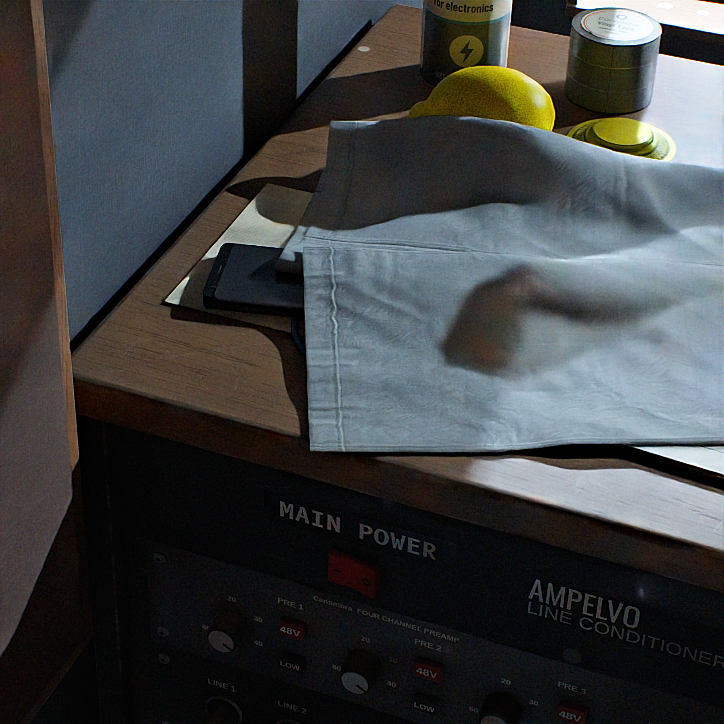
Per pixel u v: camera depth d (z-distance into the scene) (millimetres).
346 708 1117
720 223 1168
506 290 1077
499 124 1163
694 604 964
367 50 1380
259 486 1038
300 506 1034
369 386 1011
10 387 886
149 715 1201
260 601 1092
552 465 967
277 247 1137
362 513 1019
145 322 1066
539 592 1001
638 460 973
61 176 1005
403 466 964
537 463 968
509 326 1056
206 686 1156
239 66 1213
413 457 969
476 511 957
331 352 1035
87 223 1051
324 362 1027
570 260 1111
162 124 1117
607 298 1070
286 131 1268
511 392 1015
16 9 803
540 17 1699
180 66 1122
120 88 1049
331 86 1328
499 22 1294
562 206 1162
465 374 1023
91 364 1030
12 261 857
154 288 1097
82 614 1043
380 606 1056
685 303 1068
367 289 1072
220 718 1152
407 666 1075
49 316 908
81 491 1013
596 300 1070
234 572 1086
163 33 1087
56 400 940
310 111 1294
